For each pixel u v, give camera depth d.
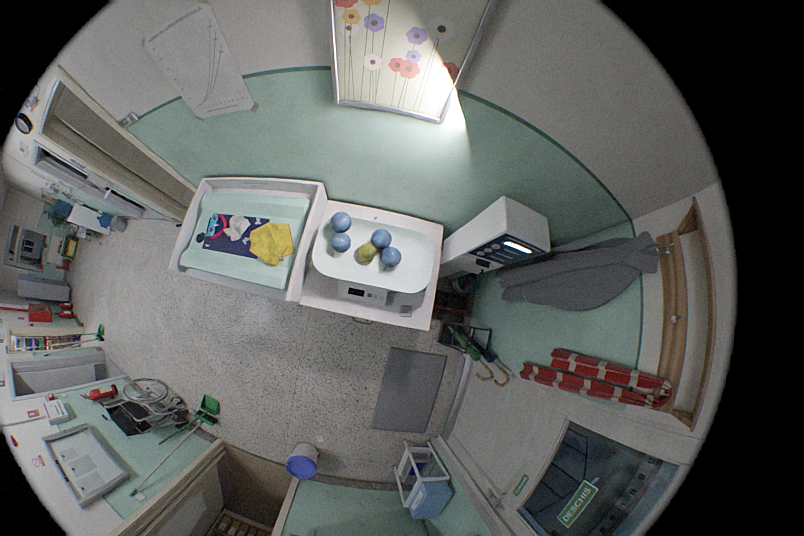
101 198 1.034
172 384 1.595
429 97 0.328
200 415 1.392
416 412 1.605
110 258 1.769
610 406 0.263
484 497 0.675
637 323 0.244
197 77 0.248
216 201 0.859
